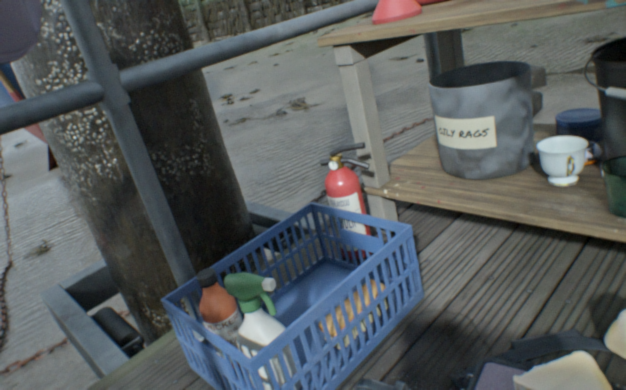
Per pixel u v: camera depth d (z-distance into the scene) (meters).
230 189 1.222
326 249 1.099
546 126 1.226
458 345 0.788
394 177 1.158
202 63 0.904
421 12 0.977
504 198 0.934
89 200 1.096
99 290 1.498
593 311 0.785
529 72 0.966
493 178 1.024
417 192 1.051
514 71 1.070
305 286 1.042
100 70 0.771
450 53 1.294
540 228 1.043
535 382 0.570
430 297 0.918
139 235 1.101
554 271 0.900
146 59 1.002
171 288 1.165
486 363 0.683
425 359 0.777
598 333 0.742
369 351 0.816
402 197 1.063
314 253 1.092
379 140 1.103
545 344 0.741
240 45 0.957
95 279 1.486
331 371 0.794
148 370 0.918
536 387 0.564
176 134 1.075
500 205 0.912
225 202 1.201
